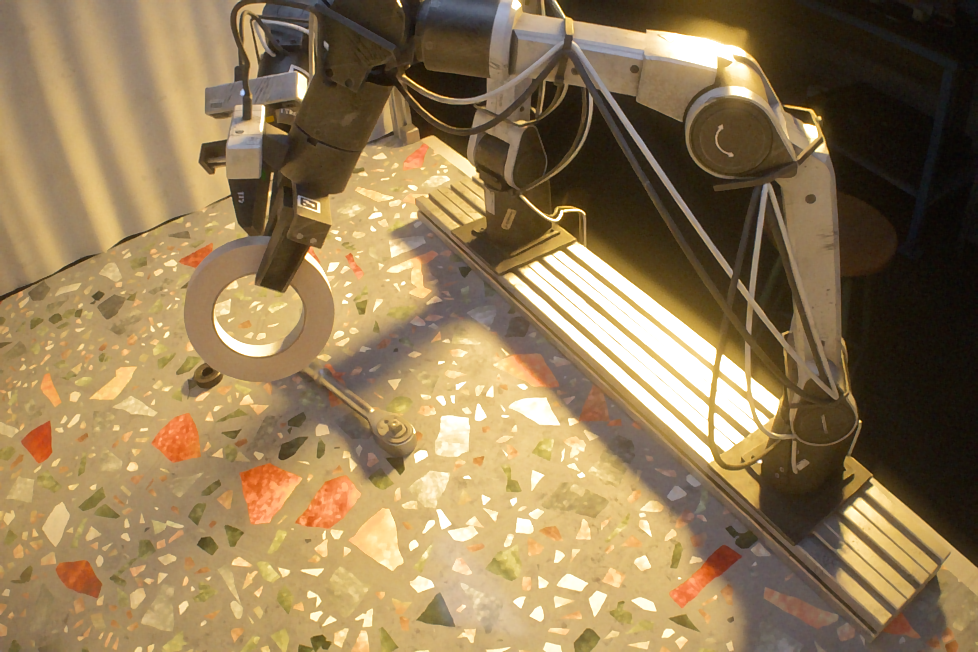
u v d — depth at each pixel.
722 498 0.753
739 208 2.788
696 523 0.744
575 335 0.915
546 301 0.978
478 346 0.972
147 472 0.838
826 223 0.513
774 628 0.640
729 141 0.469
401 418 0.856
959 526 1.639
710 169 0.487
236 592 0.711
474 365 0.946
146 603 0.697
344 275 1.109
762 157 0.472
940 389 2.004
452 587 0.710
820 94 2.789
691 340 0.893
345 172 0.549
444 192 1.187
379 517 0.779
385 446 0.840
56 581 0.713
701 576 0.695
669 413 0.809
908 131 2.763
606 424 0.858
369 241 1.171
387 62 0.501
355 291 1.077
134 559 0.741
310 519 0.781
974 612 0.609
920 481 1.767
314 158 0.529
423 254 1.134
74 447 0.871
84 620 0.676
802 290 0.511
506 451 0.839
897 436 1.894
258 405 0.916
